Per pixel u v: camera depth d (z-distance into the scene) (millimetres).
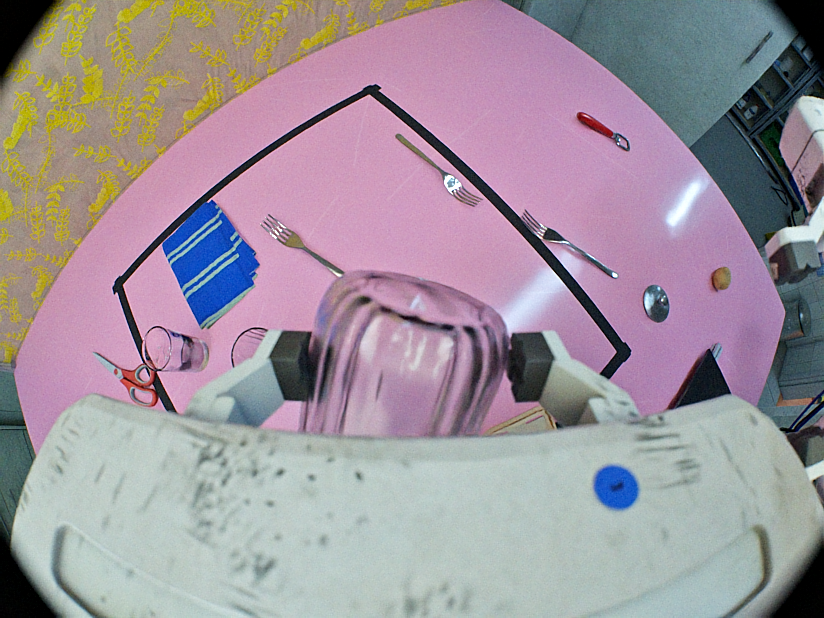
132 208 478
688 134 1256
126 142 406
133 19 215
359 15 539
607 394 74
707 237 510
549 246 482
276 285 454
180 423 55
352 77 550
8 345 342
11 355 361
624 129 556
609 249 487
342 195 488
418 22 608
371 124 521
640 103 587
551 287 468
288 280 456
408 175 499
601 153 533
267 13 403
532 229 487
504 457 52
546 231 484
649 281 479
